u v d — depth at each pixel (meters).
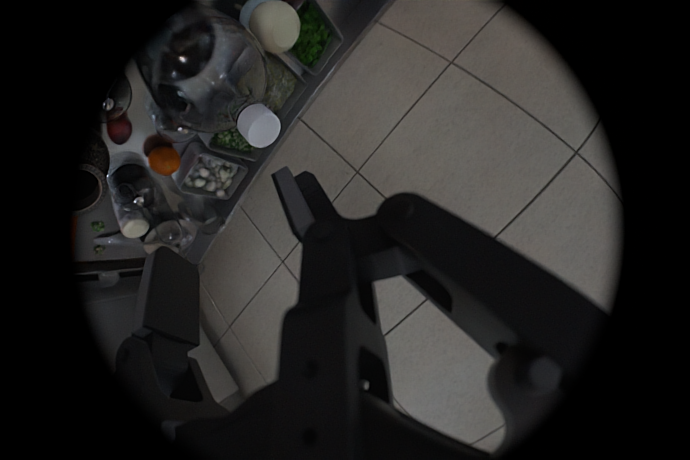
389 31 0.518
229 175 0.631
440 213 0.050
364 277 0.065
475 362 0.445
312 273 0.052
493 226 0.437
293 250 0.621
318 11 0.452
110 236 0.515
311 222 0.064
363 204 0.543
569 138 0.380
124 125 0.352
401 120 0.510
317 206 0.073
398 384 0.507
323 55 0.542
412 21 0.496
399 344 0.507
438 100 0.477
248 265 0.684
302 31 0.453
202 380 0.070
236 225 0.704
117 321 0.540
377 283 0.528
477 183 0.449
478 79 0.446
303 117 0.610
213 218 0.667
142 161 0.460
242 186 0.660
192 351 0.637
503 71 0.424
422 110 0.490
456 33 0.458
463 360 0.454
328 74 0.553
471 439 0.439
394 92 0.514
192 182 0.553
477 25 0.440
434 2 0.474
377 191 0.531
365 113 0.542
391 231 0.052
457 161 0.463
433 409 0.474
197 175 0.549
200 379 0.070
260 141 0.268
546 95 0.393
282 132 0.605
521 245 0.417
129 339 0.060
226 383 0.635
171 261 0.089
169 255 0.090
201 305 0.775
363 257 0.057
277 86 0.515
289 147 0.628
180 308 0.080
